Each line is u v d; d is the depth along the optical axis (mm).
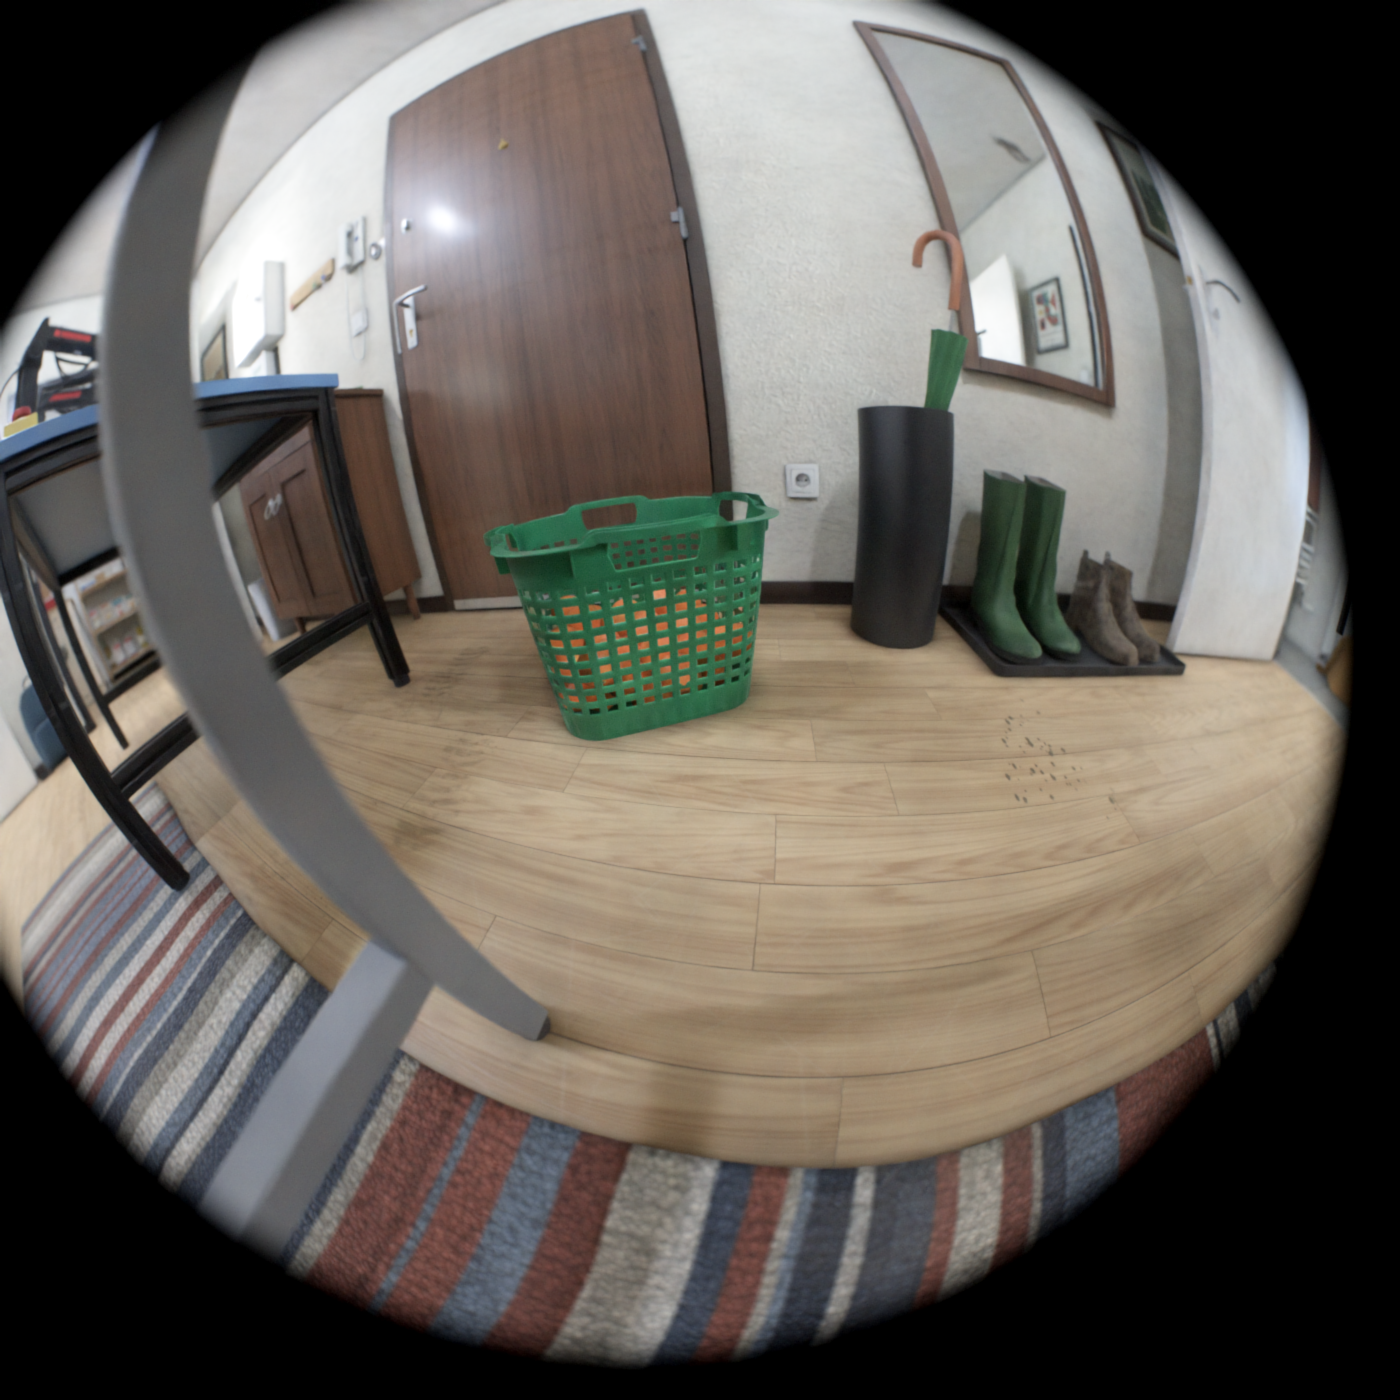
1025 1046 123
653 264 667
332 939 301
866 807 415
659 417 859
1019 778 377
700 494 927
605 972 293
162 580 56
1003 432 634
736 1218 82
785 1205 84
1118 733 361
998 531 625
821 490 858
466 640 1051
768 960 283
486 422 958
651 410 855
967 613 790
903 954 251
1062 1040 104
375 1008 107
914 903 292
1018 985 174
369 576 741
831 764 490
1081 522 636
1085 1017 107
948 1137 90
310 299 828
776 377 758
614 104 397
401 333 858
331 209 613
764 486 892
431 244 695
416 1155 116
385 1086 167
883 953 258
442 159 519
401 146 470
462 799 513
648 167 516
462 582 1236
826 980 252
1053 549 589
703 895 356
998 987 183
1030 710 480
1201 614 363
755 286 657
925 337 598
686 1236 72
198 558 66
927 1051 164
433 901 364
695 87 337
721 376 782
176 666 61
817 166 431
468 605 1267
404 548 1182
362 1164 91
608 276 702
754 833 416
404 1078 179
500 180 570
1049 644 588
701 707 615
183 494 58
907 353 634
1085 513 621
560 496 1017
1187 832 163
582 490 995
